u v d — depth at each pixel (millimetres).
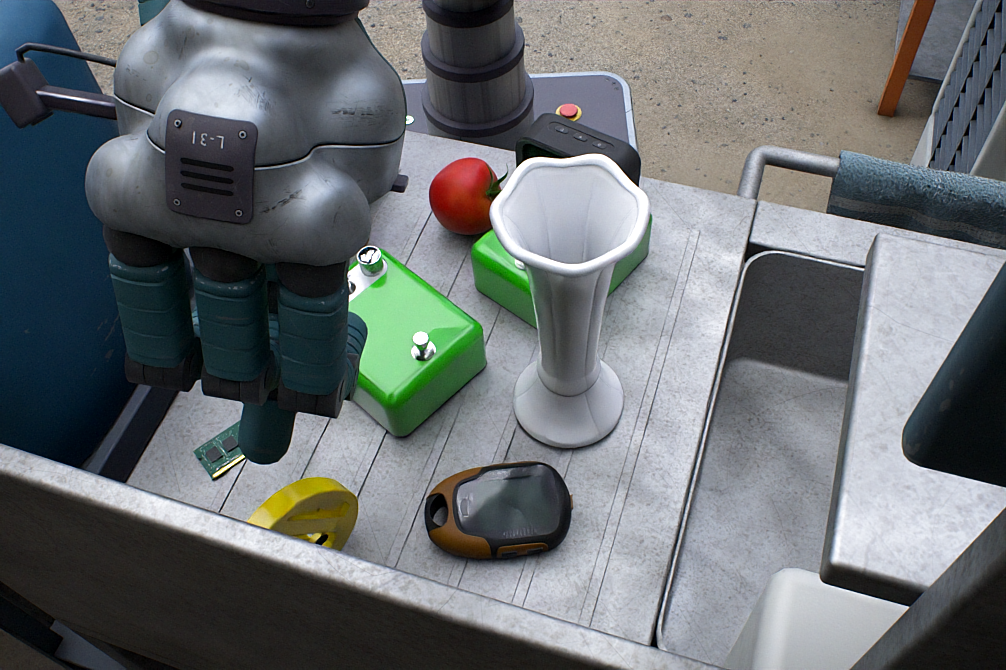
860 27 2225
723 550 780
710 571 771
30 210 617
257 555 310
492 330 724
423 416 671
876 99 2081
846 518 209
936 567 202
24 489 338
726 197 789
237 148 342
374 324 668
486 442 669
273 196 356
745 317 826
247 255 376
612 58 2205
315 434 678
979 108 1335
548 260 489
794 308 804
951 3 2075
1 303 611
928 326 238
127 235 375
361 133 384
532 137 646
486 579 612
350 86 379
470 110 1339
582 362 607
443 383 665
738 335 849
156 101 377
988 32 1383
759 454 829
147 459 676
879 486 213
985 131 1265
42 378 669
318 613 345
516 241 515
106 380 740
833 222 768
